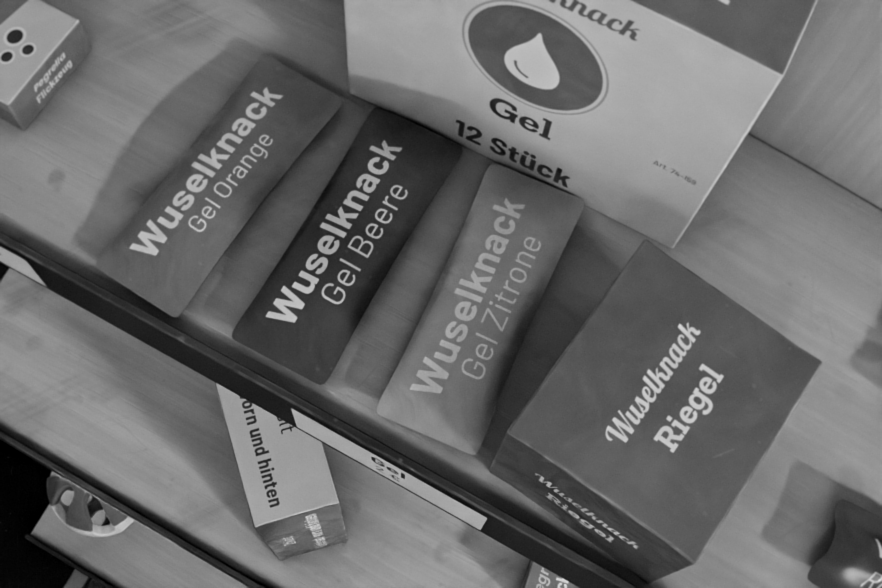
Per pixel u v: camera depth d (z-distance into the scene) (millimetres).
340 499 638
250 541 633
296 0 422
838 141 387
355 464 642
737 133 315
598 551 381
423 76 376
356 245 389
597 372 331
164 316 396
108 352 654
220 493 638
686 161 344
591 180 386
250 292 398
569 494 343
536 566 611
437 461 387
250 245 401
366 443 380
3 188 405
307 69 416
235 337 388
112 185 406
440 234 403
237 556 631
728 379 331
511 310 385
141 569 930
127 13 420
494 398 384
